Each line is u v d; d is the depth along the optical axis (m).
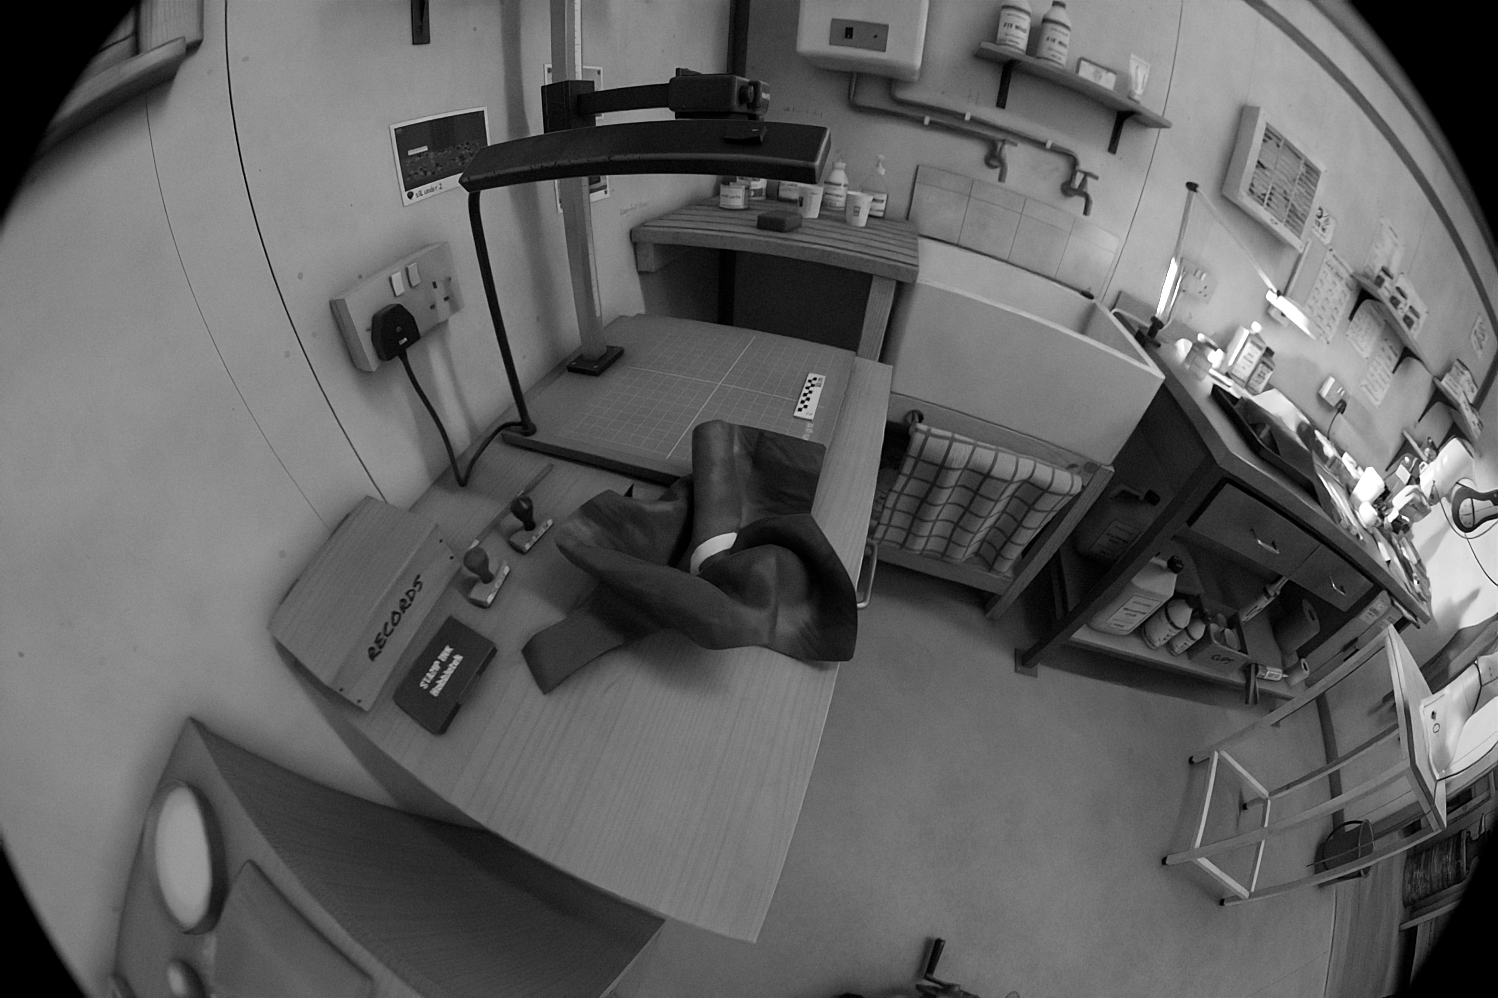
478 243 0.351
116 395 0.097
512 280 0.535
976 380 0.804
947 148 0.821
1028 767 0.989
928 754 1.031
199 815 0.127
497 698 0.351
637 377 0.640
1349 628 0.682
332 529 0.375
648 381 0.634
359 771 0.437
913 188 0.938
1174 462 0.722
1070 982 0.565
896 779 0.990
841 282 1.218
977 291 1.026
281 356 0.258
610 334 0.736
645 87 0.332
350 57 0.148
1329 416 0.653
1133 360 0.641
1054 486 0.807
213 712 0.220
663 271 0.949
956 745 1.044
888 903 0.787
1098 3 0.320
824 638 0.396
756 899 0.264
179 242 0.107
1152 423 0.823
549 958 0.291
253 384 0.237
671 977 0.664
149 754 0.129
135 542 0.138
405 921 0.206
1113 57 0.423
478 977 0.189
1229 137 0.382
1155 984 0.466
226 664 0.243
